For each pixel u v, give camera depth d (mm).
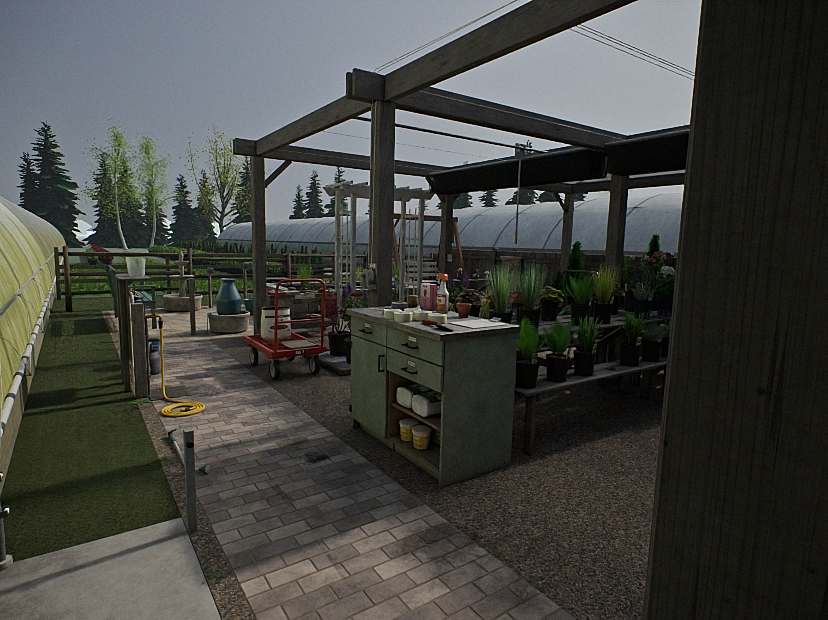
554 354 3480
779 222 257
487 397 2924
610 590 2006
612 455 3312
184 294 9355
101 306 9650
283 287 9074
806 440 252
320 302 7938
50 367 5147
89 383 4626
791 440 258
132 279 4247
